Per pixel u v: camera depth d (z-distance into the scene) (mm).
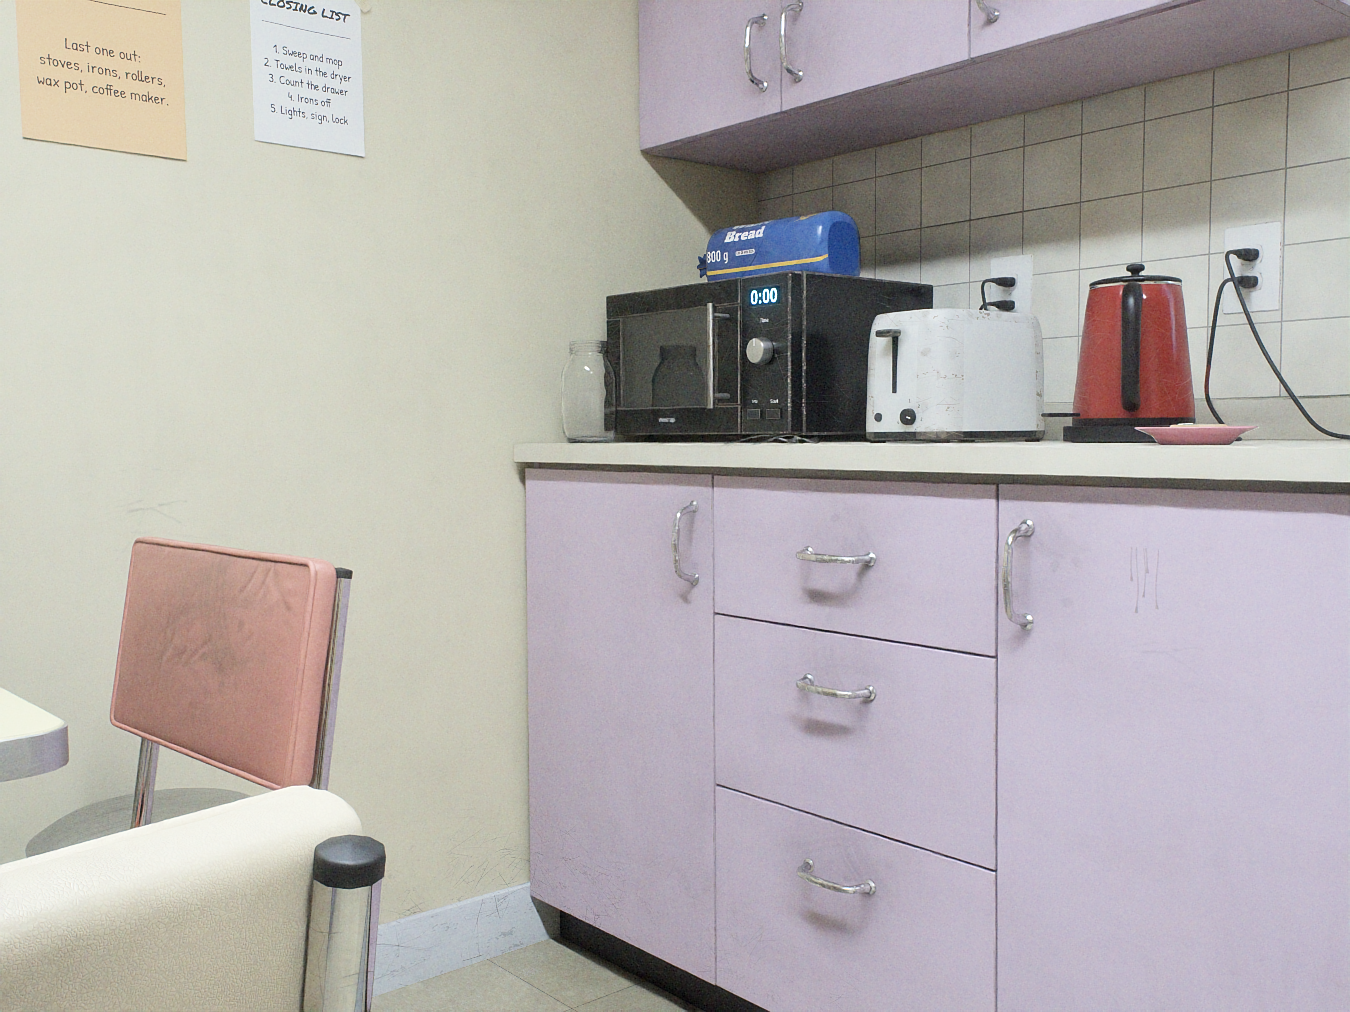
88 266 1787
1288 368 1825
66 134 1761
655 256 2453
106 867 350
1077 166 2065
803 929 1768
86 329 1788
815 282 1993
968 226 2230
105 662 1821
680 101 2315
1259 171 1845
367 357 2066
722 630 1870
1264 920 1277
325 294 2015
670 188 2471
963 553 1534
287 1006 395
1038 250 2125
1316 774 1233
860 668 1668
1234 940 1302
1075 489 1416
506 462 2247
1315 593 1226
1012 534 1443
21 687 1752
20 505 1742
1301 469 1209
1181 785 1336
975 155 2213
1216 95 1889
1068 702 1434
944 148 2262
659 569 1976
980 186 2208
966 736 1543
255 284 1941
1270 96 1830
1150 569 1352
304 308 1993
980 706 1525
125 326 1821
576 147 2322
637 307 2242
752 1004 1950
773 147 2377
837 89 2027
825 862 1731
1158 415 1657
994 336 1823
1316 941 1240
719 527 1866
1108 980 1412
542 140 2273
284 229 1968
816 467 1683
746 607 1829
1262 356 1852
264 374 1955
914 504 1588
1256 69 1844
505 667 2262
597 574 2099
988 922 1530
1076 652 1423
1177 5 1619
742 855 1857
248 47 1923
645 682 2014
